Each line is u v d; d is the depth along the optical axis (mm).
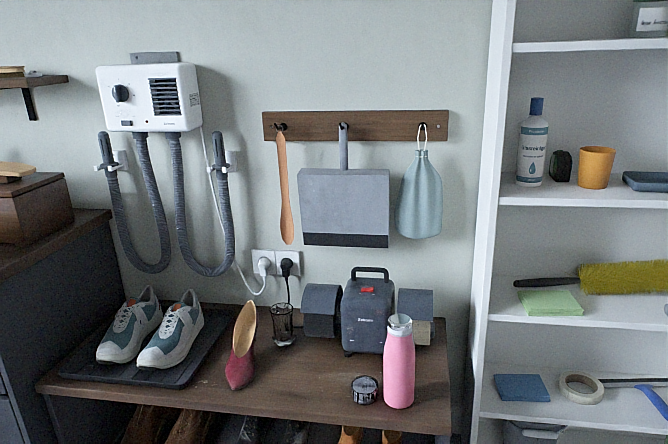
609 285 1211
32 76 1299
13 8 1344
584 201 1033
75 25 1331
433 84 1224
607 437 1469
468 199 1315
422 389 1161
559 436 1479
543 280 1264
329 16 1209
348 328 1246
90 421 1416
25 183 1262
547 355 1423
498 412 1271
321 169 1301
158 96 1255
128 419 1603
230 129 1361
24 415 1219
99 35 1329
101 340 1392
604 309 1171
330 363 1266
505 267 1347
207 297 1584
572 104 1167
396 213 1307
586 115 1170
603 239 1271
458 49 1185
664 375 1381
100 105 1404
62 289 1336
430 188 1256
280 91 1298
